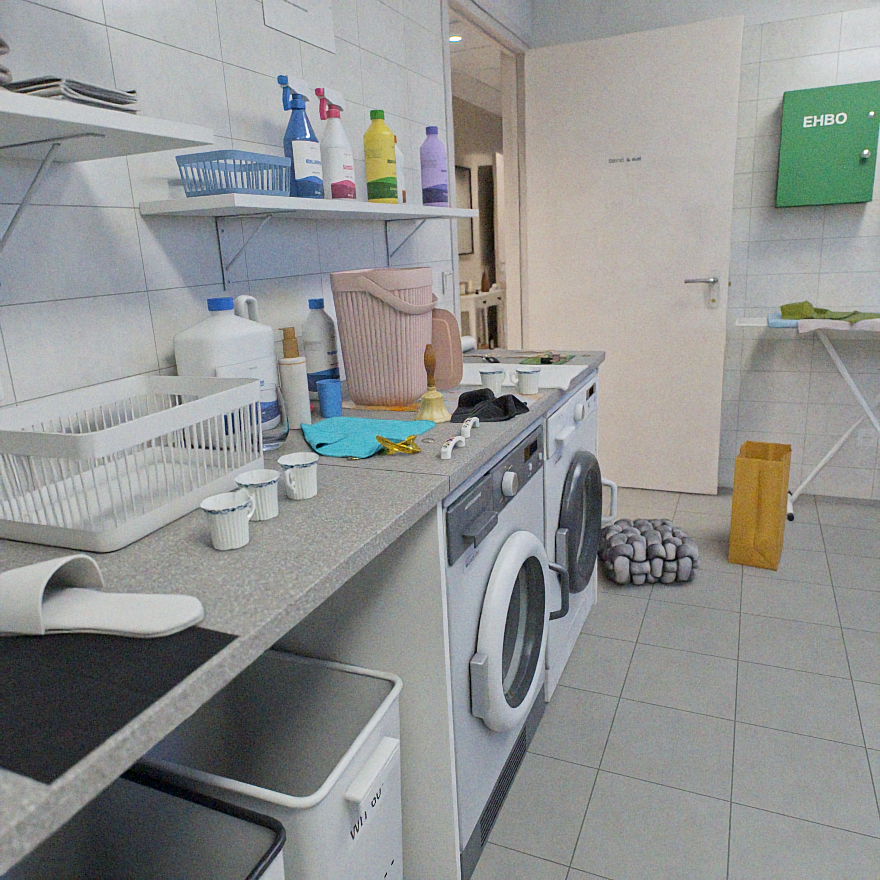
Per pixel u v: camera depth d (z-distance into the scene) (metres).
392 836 1.256
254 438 1.148
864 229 3.060
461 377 1.752
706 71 3.014
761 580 2.612
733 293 3.331
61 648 0.679
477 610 1.361
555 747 1.809
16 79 1.078
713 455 3.414
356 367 1.610
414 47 2.275
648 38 3.068
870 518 3.110
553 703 1.981
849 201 2.929
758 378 3.384
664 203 3.212
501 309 7.149
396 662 1.261
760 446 2.836
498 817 1.598
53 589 0.783
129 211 1.286
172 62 1.357
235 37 1.513
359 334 1.582
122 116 0.898
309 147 1.542
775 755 1.743
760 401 3.407
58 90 0.909
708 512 3.268
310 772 1.376
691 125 3.089
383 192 1.879
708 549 2.889
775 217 3.182
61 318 1.173
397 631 1.242
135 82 1.281
